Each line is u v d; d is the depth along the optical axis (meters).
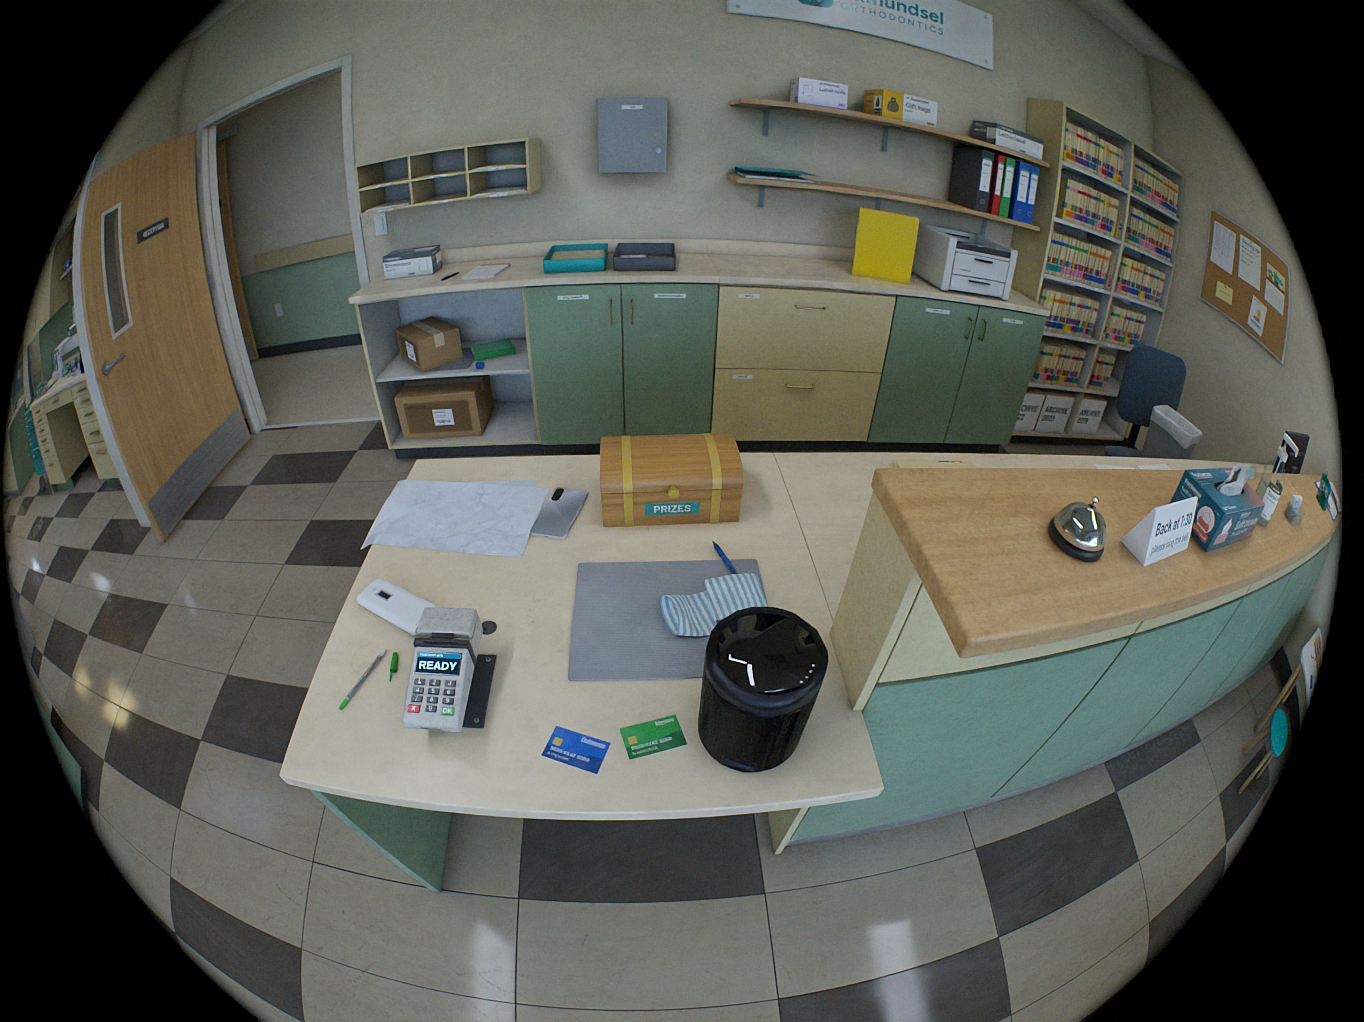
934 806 1.147
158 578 1.844
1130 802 1.161
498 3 1.719
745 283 2.197
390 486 2.484
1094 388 2.727
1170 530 0.549
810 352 2.407
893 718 0.821
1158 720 1.159
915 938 0.989
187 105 1.540
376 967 0.860
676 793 0.686
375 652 0.847
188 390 2.205
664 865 1.209
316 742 0.691
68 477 2.299
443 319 2.649
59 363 2.204
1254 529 0.608
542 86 2.015
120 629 1.549
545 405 2.492
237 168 2.954
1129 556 0.568
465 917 1.041
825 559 1.069
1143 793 1.170
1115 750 1.211
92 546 1.934
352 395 3.297
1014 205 2.131
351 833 1.174
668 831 1.289
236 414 2.680
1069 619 0.491
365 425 2.967
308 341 3.988
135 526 2.121
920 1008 0.808
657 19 1.850
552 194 2.338
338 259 3.624
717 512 1.137
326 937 0.888
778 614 0.708
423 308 2.601
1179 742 1.282
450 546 1.073
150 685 1.383
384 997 0.788
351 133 1.993
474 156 2.027
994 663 0.757
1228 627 0.896
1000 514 0.639
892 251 2.232
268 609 1.803
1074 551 0.564
